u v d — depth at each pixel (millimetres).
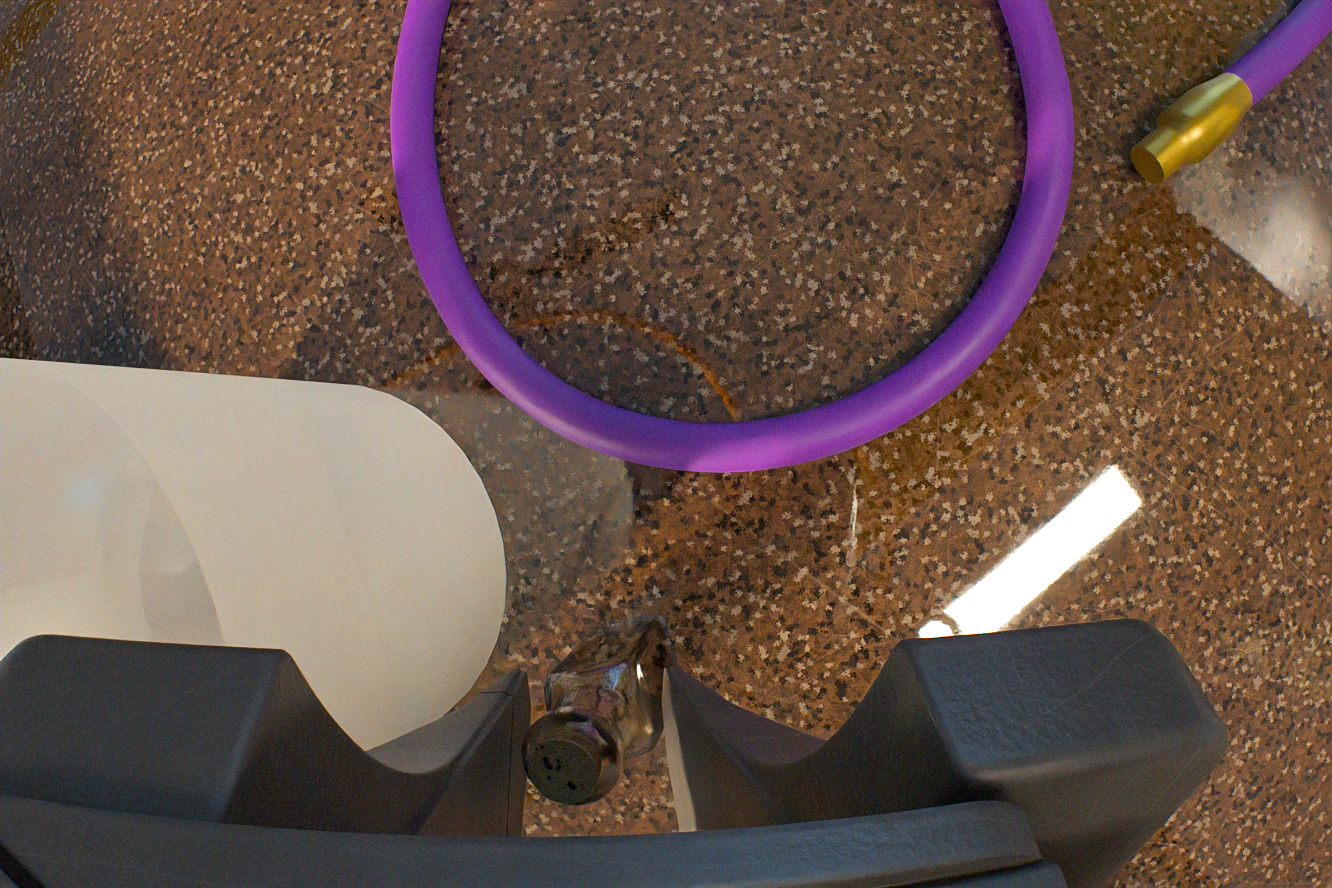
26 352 205
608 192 182
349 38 190
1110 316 169
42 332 204
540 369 177
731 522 180
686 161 180
